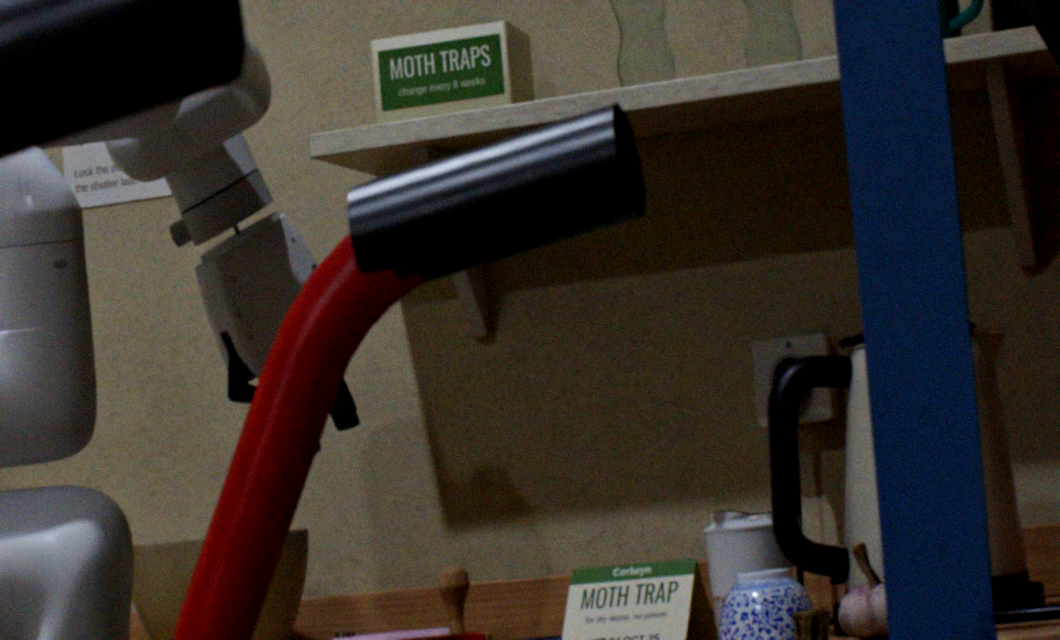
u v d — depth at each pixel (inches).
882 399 33.78
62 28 20.59
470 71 102.42
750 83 96.95
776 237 104.12
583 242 106.77
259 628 101.92
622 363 105.89
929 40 33.88
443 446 108.18
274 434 34.59
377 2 110.42
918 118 33.86
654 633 88.62
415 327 108.92
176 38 20.37
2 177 73.32
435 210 33.89
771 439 91.09
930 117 33.81
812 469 103.01
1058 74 99.67
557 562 106.24
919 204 33.78
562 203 33.42
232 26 21.14
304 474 34.85
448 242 33.93
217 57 20.66
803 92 97.90
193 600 34.86
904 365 33.71
